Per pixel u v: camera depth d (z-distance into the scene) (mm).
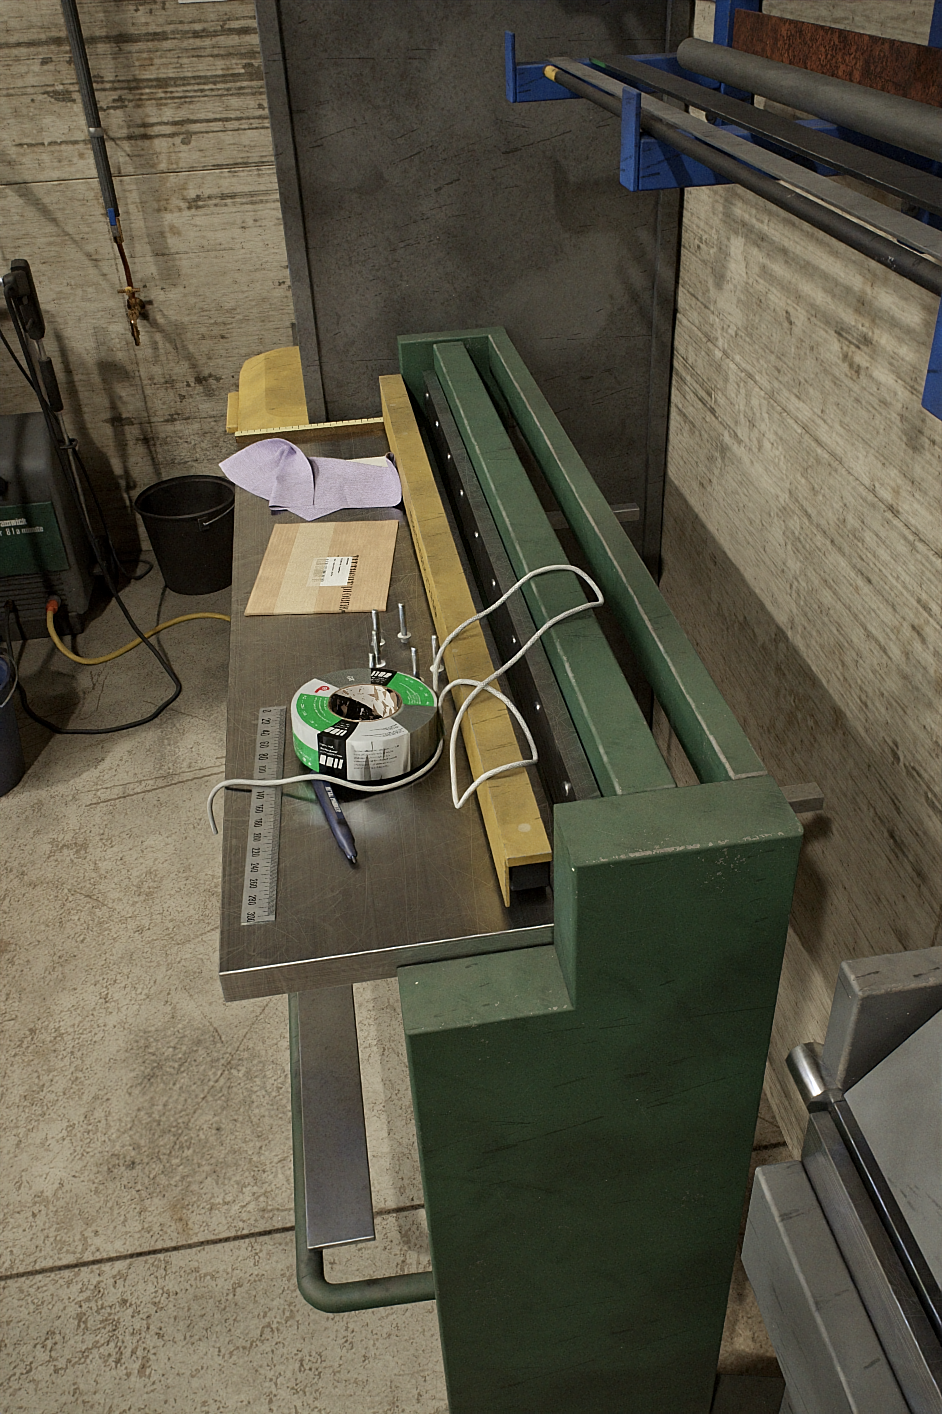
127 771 2683
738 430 1637
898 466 1197
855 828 1411
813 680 1482
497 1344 1162
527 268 1779
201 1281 1674
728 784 867
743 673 1743
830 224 645
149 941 2234
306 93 1597
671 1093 970
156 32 2844
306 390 1818
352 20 1557
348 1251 1703
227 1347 1596
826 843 1506
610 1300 1149
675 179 958
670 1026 919
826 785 1483
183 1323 1625
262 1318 1627
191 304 3217
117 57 2861
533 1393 1234
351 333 1792
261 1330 1613
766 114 984
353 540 1506
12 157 2947
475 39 1592
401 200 1694
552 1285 1115
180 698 2924
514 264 1772
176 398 3358
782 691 1594
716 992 904
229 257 3164
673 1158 1025
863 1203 725
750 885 842
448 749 1132
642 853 810
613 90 1157
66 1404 1543
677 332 1853
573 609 1084
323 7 1543
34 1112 1924
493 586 1253
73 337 3217
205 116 2964
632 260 1797
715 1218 1093
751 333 1549
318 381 1813
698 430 1810
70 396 3307
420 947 923
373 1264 1685
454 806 1060
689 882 830
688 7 1600
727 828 827
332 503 1605
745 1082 978
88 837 2495
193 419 3401
